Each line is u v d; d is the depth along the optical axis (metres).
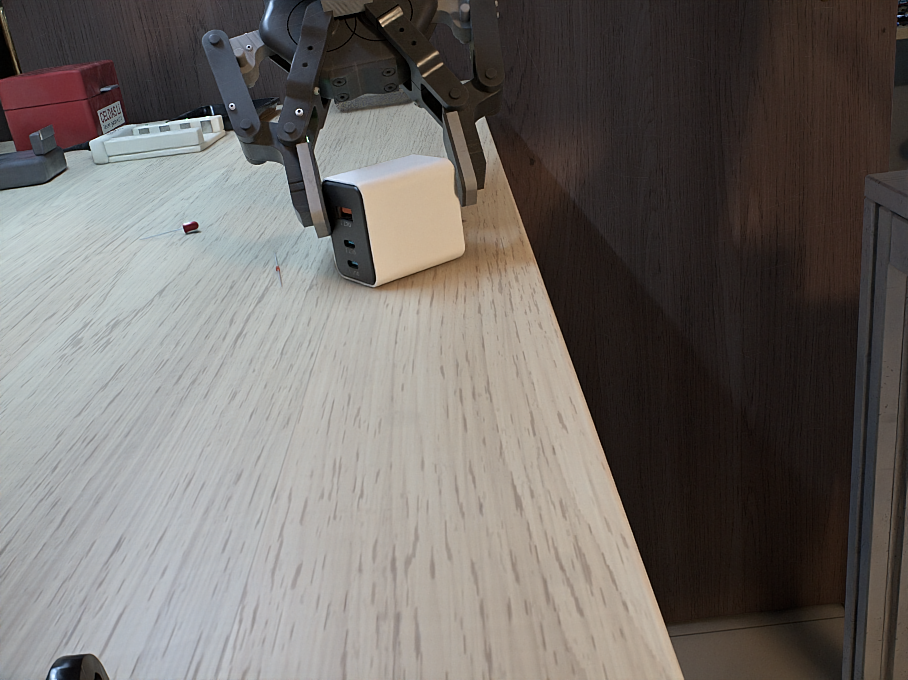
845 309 1.257
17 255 0.526
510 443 0.245
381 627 0.182
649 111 1.149
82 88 0.905
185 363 0.332
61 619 0.198
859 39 1.121
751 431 1.327
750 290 1.244
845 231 1.215
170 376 0.322
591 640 0.171
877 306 0.631
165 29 1.100
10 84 0.896
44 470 0.266
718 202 1.196
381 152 0.689
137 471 0.258
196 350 0.343
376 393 0.286
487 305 0.348
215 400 0.297
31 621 0.199
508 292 0.359
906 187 0.584
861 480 0.702
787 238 1.217
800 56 1.128
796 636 1.404
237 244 0.484
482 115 0.416
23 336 0.385
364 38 0.409
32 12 1.090
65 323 0.394
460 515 0.216
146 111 1.136
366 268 0.382
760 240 1.217
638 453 1.337
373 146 0.719
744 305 1.252
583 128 1.156
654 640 0.169
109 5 1.088
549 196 1.188
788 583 1.432
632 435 1.325
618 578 0.187
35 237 0.565
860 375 0.675
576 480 0.224
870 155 1.176
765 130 1.161
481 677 0.166
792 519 1.386
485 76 0.402
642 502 1.369
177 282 0.431
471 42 0.421
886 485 0.676
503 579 0.192
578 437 0.244
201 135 0.814
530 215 1.197
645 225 1.206
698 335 1.267
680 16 1.107
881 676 0.754
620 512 0.210
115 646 0.187
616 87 1.137
